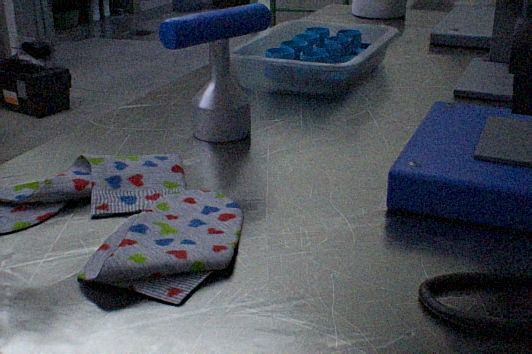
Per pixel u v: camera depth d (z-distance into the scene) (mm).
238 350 317
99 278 355
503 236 420
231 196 473
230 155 544
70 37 4938
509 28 775
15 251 402
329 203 463
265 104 669
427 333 329
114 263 357
